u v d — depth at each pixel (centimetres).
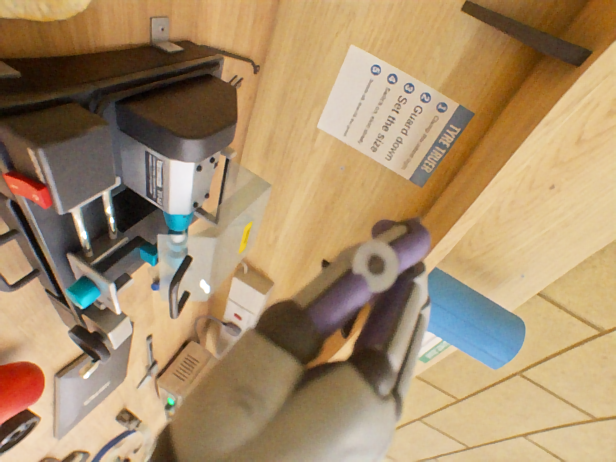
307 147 57.2
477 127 43.6
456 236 36.6
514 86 38.6
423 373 84.9
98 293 26.9
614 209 41.6
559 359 63.2
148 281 55.2
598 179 40.4
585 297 53.0
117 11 24.3
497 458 96.4
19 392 29.9
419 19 38.7
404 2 38.3
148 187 27.5
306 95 51.5
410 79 43.6
